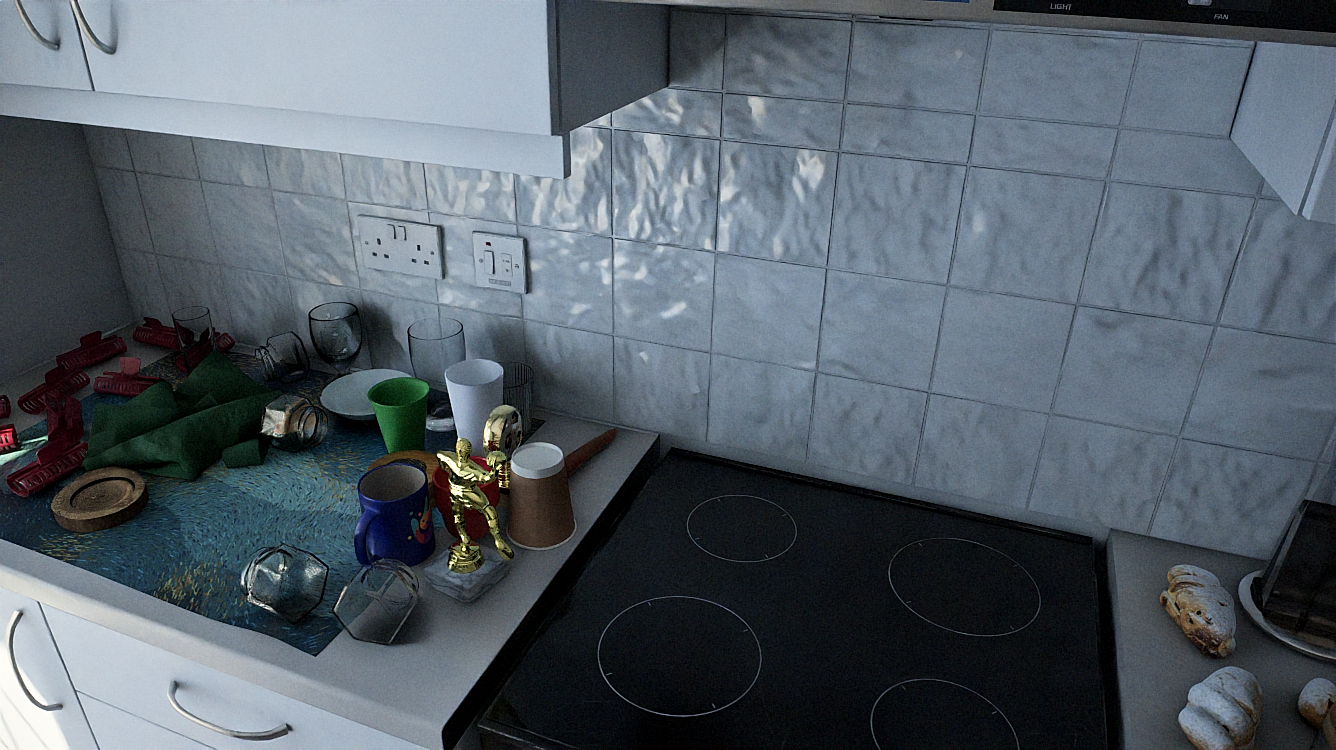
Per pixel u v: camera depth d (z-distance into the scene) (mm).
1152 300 1024
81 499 1162
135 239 1599
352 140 975
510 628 992
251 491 1212
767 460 1320
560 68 853
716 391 1291
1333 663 954
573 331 1337
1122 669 957
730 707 916
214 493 1206
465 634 982
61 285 1547
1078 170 993
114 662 1100
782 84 1071
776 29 1046
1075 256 1034
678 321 1264
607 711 910
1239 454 1061
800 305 1186
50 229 1509
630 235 1233
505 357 1405
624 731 888
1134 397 1078
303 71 936
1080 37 937
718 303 1229
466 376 1276
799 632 1013
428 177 1312
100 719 1187
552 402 1410
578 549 1125
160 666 1060
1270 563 1019
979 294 1094
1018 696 932
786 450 1291
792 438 1279
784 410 1264
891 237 1103
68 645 1127
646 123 1155
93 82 1051
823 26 1026
